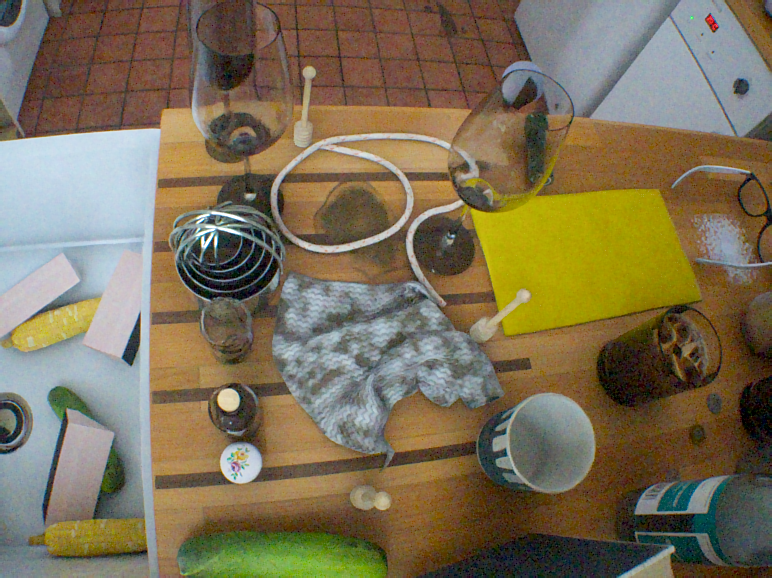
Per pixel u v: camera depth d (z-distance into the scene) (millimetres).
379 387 459
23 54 1483
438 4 2087
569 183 608
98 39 1687
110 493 612
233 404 342
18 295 629
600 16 1521
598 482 472
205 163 523
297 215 520
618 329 543
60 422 631
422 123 598
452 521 435
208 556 353
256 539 370
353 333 462
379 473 440
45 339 637
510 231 557
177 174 512
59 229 689
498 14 2141
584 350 525
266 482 419
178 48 1730
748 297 604
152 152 562
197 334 455
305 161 547
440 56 1951
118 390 666
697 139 702
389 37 1940
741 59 1022
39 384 643
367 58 1872
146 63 1679
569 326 532
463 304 518
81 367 666
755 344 551
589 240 576
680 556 372
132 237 748
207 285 445
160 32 1747
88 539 529
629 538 431
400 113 598
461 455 459
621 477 478
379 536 419
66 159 553
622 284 562
